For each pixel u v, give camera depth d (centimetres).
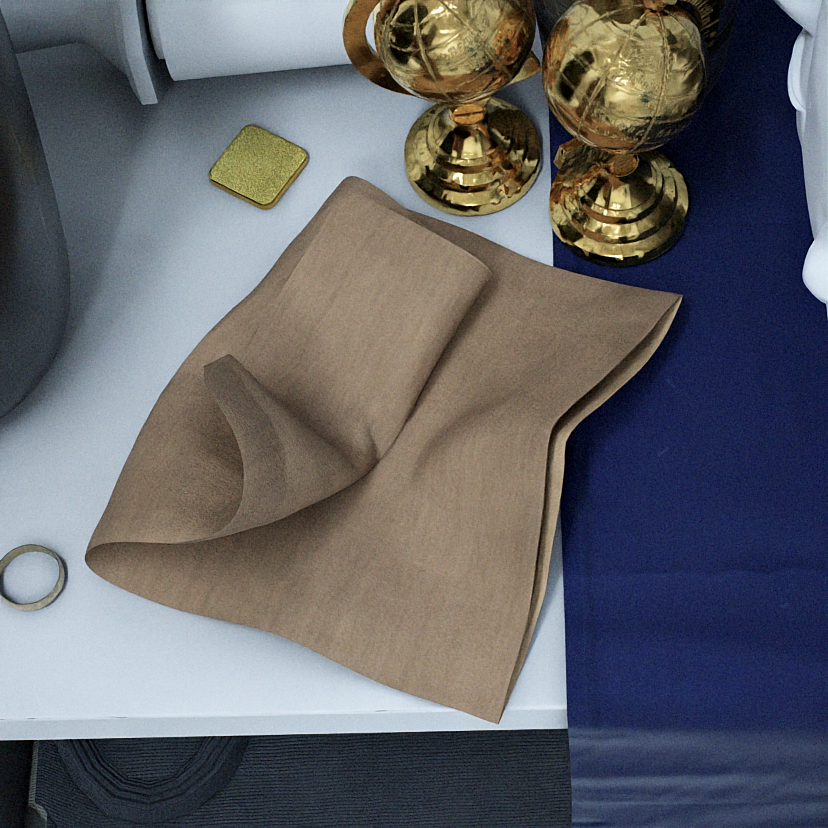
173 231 64.7
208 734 58.6
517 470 57.3
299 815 84.3
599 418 60.5
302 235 62.1
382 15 57.8
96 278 64.1
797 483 59.1
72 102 67.3
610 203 61.8
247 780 85.2
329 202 62.5
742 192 63.8
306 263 61.0
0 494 60.8
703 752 58.0
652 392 60.8
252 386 55.0
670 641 56.9
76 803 85.2
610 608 57.6
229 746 85.5
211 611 58.0
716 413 60.3
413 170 64.3
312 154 65.7
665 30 55.7
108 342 63.0
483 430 58.5
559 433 57.4
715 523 58.7
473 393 60.9
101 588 59.2
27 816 97.0
